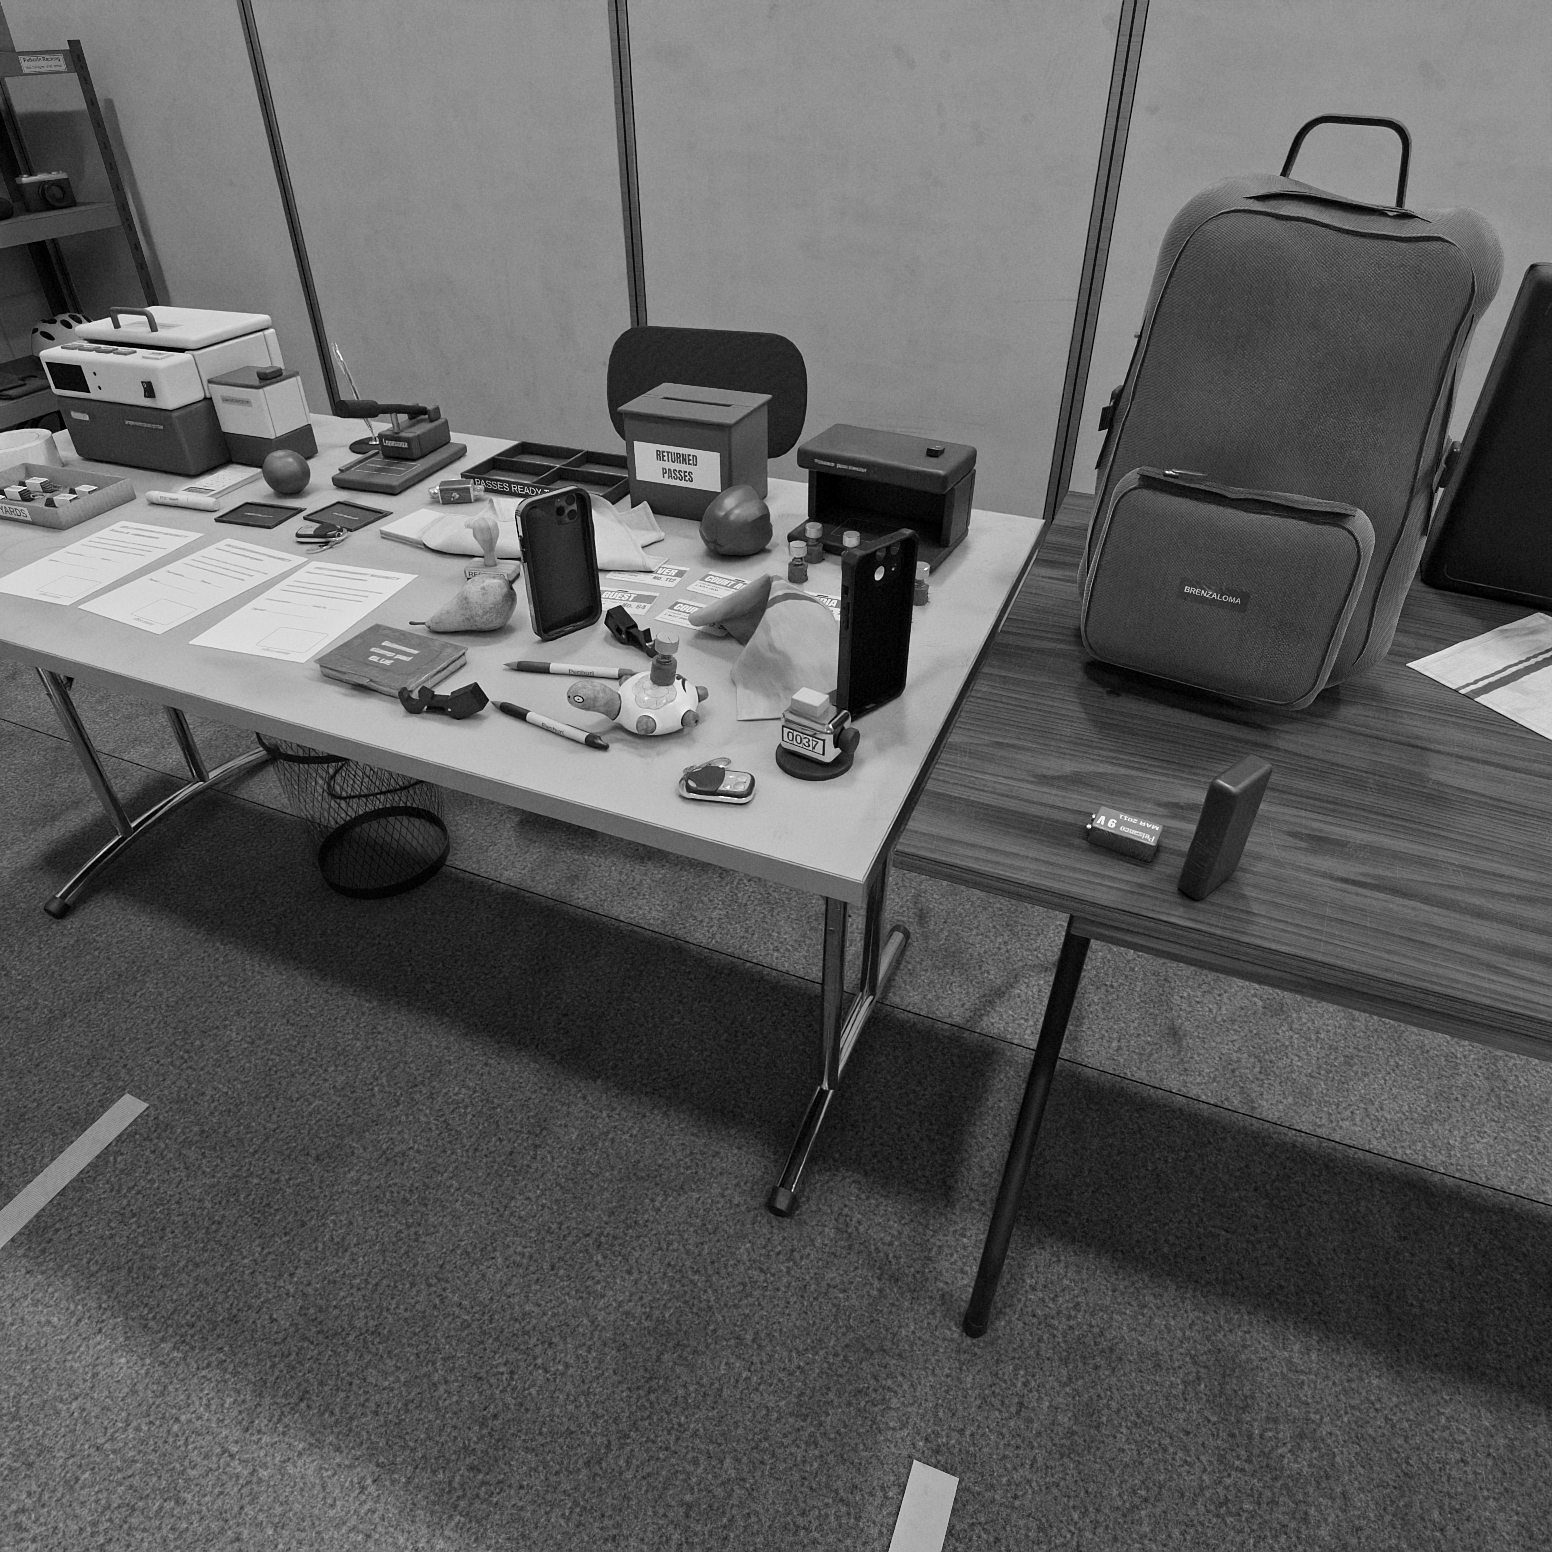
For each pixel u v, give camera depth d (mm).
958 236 1961
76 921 1707
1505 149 1558
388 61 2200
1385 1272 1213
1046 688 886
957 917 1723
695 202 2122
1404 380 702
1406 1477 1029
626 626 1017
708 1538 996
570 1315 1181
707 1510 1017
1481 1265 1216
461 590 1026
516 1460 1053
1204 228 728
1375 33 1543
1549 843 715
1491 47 1495
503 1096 1430
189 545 1240
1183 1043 1504
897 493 1246
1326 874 689
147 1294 1190
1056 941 1677
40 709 2258
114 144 2611
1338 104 1614
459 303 2482
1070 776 781
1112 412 850
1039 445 2129
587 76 2058
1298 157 1676
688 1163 1346
